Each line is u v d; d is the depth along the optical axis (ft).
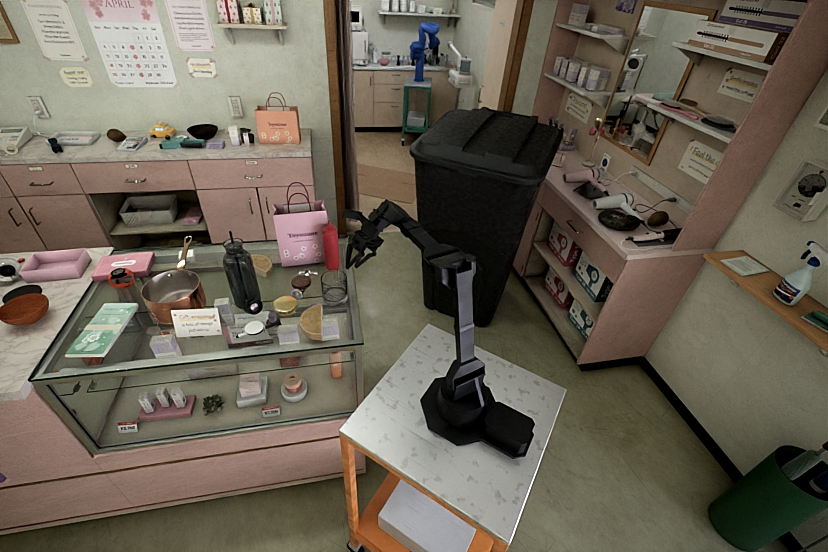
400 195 12.965
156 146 7.770
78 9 7.014
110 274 4.344
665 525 5.612
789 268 5.187
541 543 5.359
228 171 7.876
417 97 16.879
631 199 6.917
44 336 3.867
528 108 9.694
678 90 6.470
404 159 15.363
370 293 9.158
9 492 4.420
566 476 6.084
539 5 8.366
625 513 5.710
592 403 7.133
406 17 16.261
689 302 6.694
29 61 7.324
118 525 5.276
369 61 16.641
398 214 3.473
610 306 6.586
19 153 7.212
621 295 6.465
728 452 6.220
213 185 7.989
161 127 7.982
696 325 6.598
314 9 7.666
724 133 5.284
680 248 6.044
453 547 4.357
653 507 5.794
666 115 6.545
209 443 4.572
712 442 6.450
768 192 5.362
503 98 9.509
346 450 3.513
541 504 5.748
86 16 7.087
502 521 2.884
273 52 7.970
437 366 3.956
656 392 7.391
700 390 6.621
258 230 8.790
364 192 13.011
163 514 5.404
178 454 4.588
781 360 5.368
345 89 9.362
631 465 6.271
